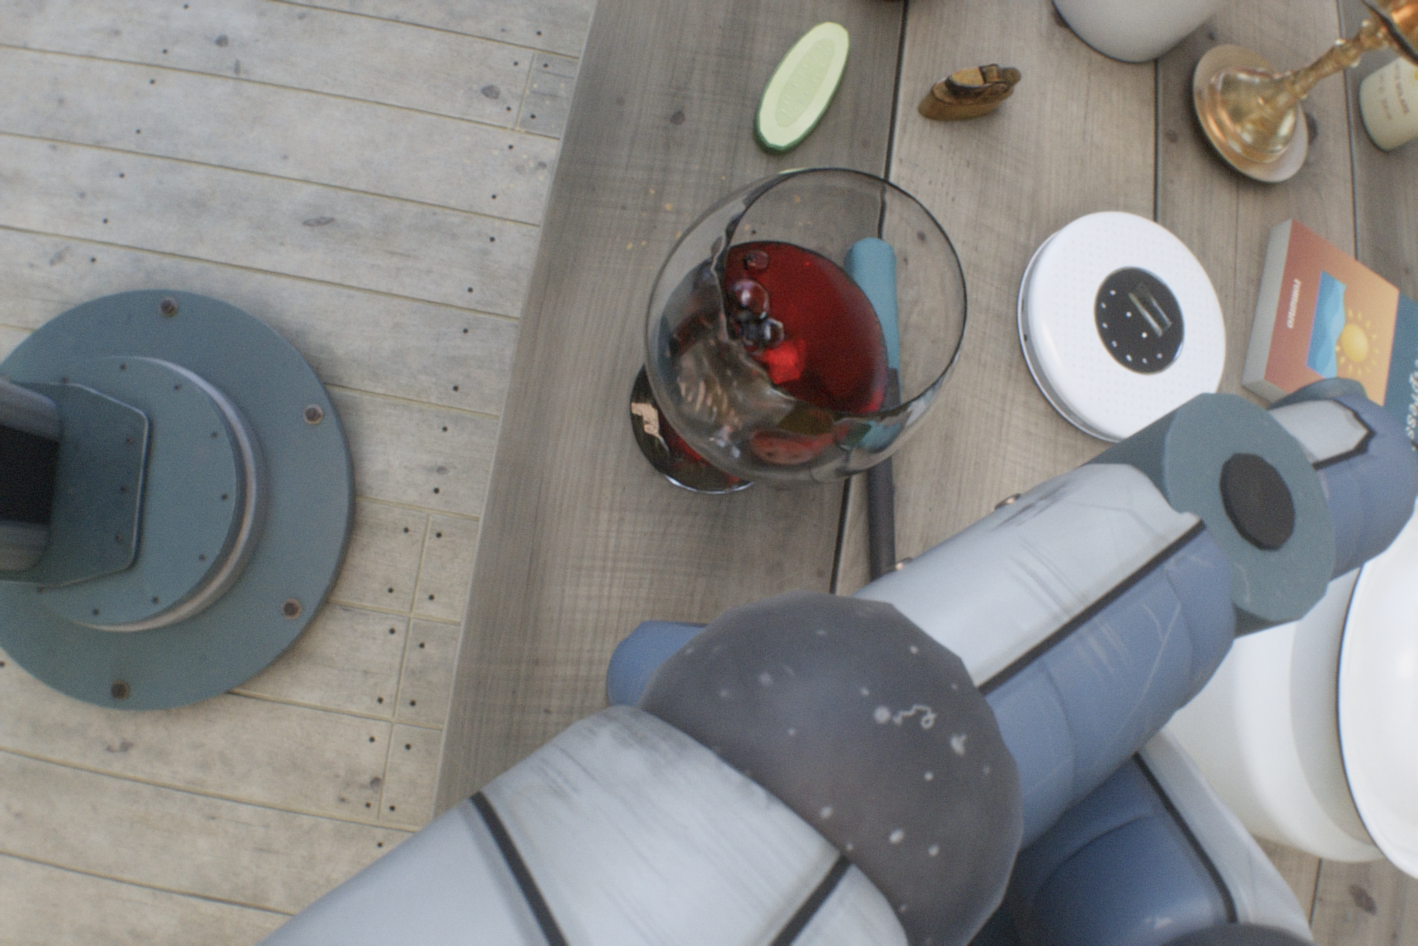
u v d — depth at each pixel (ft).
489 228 3.992
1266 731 1.128
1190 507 0.179
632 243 1.573
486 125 4.058
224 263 3.728
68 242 3.571
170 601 3.109
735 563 1.546
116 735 3.400
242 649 3.424
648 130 1.604
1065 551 0.167
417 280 3.897
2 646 3.200
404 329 3.860
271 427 3.549
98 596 3.049
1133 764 0.191
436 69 4.022
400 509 3.773
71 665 3.259
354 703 3.637
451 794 1.403
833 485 1.600
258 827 3.487
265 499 3.484
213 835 3.441
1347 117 2.031
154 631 3.353
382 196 3.919
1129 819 0.175
